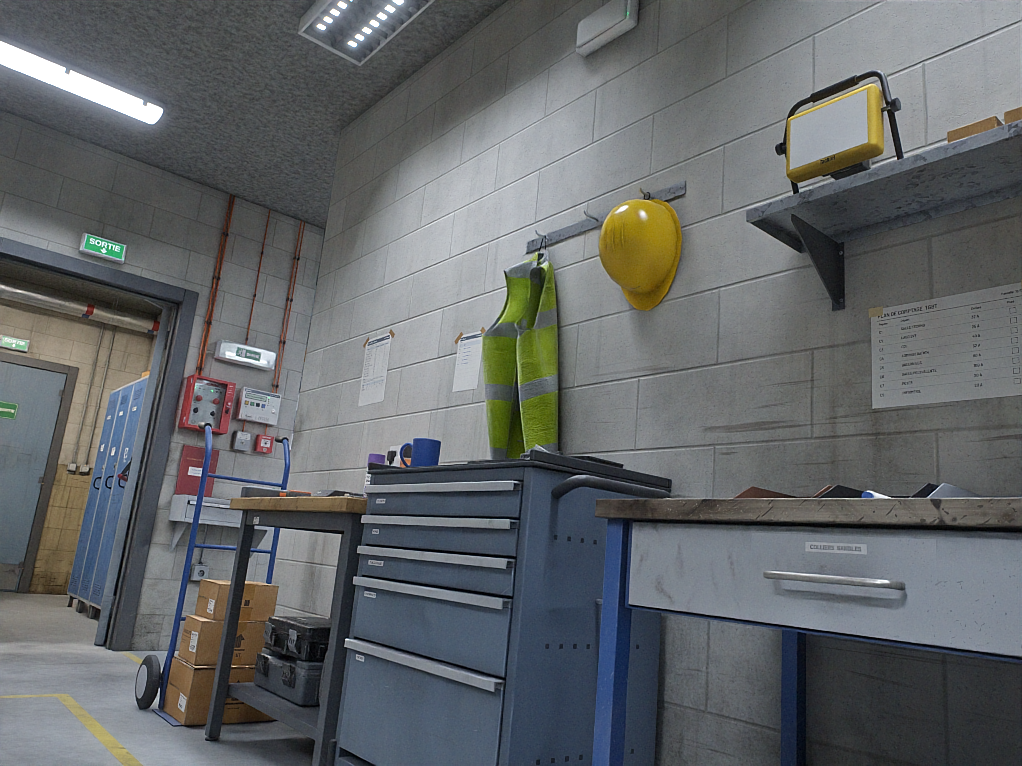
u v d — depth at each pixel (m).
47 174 4.349
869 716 1.436
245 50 3.516
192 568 4.587
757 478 1.726
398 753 1.739
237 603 2.720
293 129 4.152
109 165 4.567
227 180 4.821
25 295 6.968
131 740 2.528
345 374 3.440
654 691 1.760
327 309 3.746
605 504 1.252
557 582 1.609
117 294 7.423
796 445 1.670
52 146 4.382
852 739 1.450
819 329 1.688
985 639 0.820
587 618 1.652
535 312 2.389
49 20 3.435
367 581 1.960
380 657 1.841
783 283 1.784
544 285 2.373
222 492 4.766
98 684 3.357
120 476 4.803
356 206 3.746
